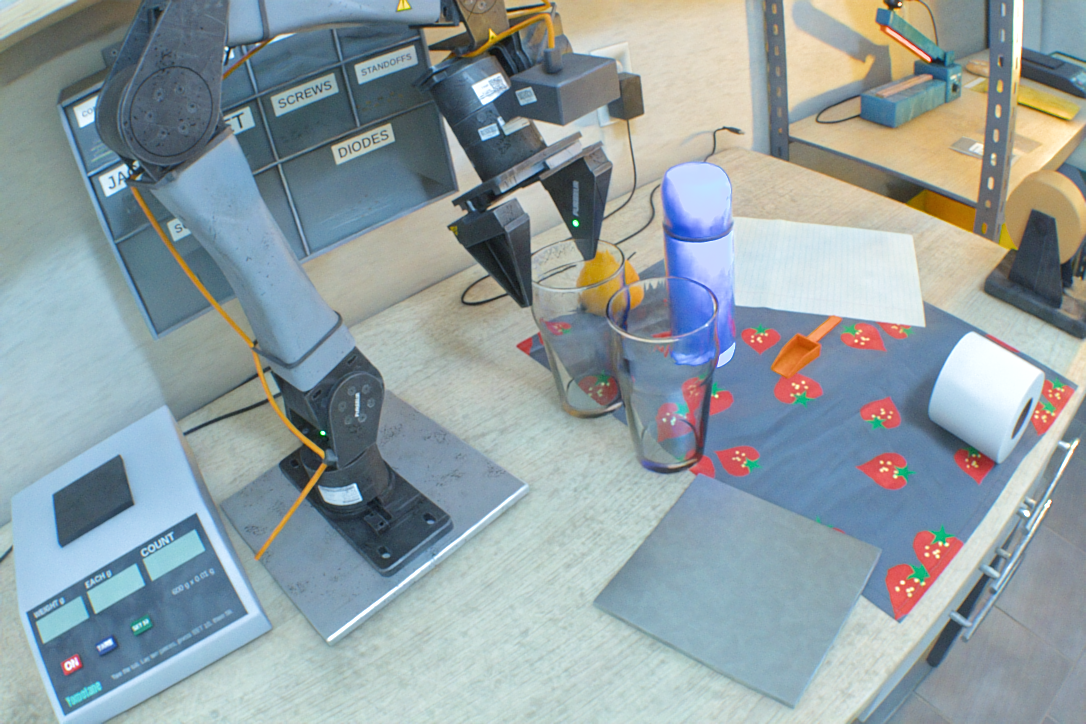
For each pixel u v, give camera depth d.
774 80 1.112
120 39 0.559
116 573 0.512
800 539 0.514
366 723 0.456
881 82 1.354
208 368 0.784
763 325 0.741
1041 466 0.520
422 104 0.634
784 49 1.057
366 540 0.565
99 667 0.462
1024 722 1.045
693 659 0.460
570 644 0.489
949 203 1.460
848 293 0.762
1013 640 1.202
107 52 0.554
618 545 0.553
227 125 0.392
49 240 0.603
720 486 0.571
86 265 0.641
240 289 0.469
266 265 0.444
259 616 0.511
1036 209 0.635
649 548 0.536
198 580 0.519
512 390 0.724
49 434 0.683
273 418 0.750
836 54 1.217
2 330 0.603
